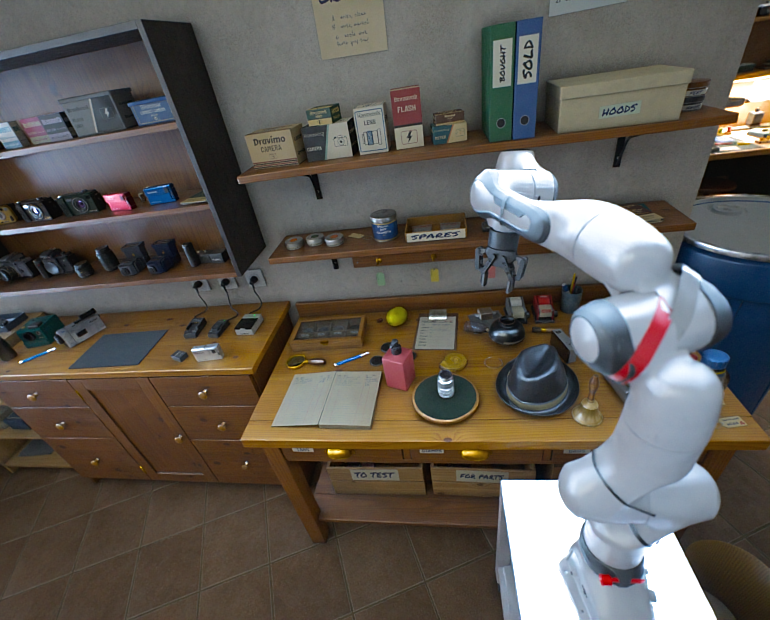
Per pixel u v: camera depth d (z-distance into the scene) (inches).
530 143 41.49
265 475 71.51
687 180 50.04
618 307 21.02
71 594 65.31
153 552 69.26
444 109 48.43
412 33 44.16
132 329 68.76
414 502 63.27
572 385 47.53
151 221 61.97
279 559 65.30
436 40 44.30
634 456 22.89
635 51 42.86
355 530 67.58
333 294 67.05
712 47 41.94
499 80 38.80
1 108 53.87
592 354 21.43
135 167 56.86
